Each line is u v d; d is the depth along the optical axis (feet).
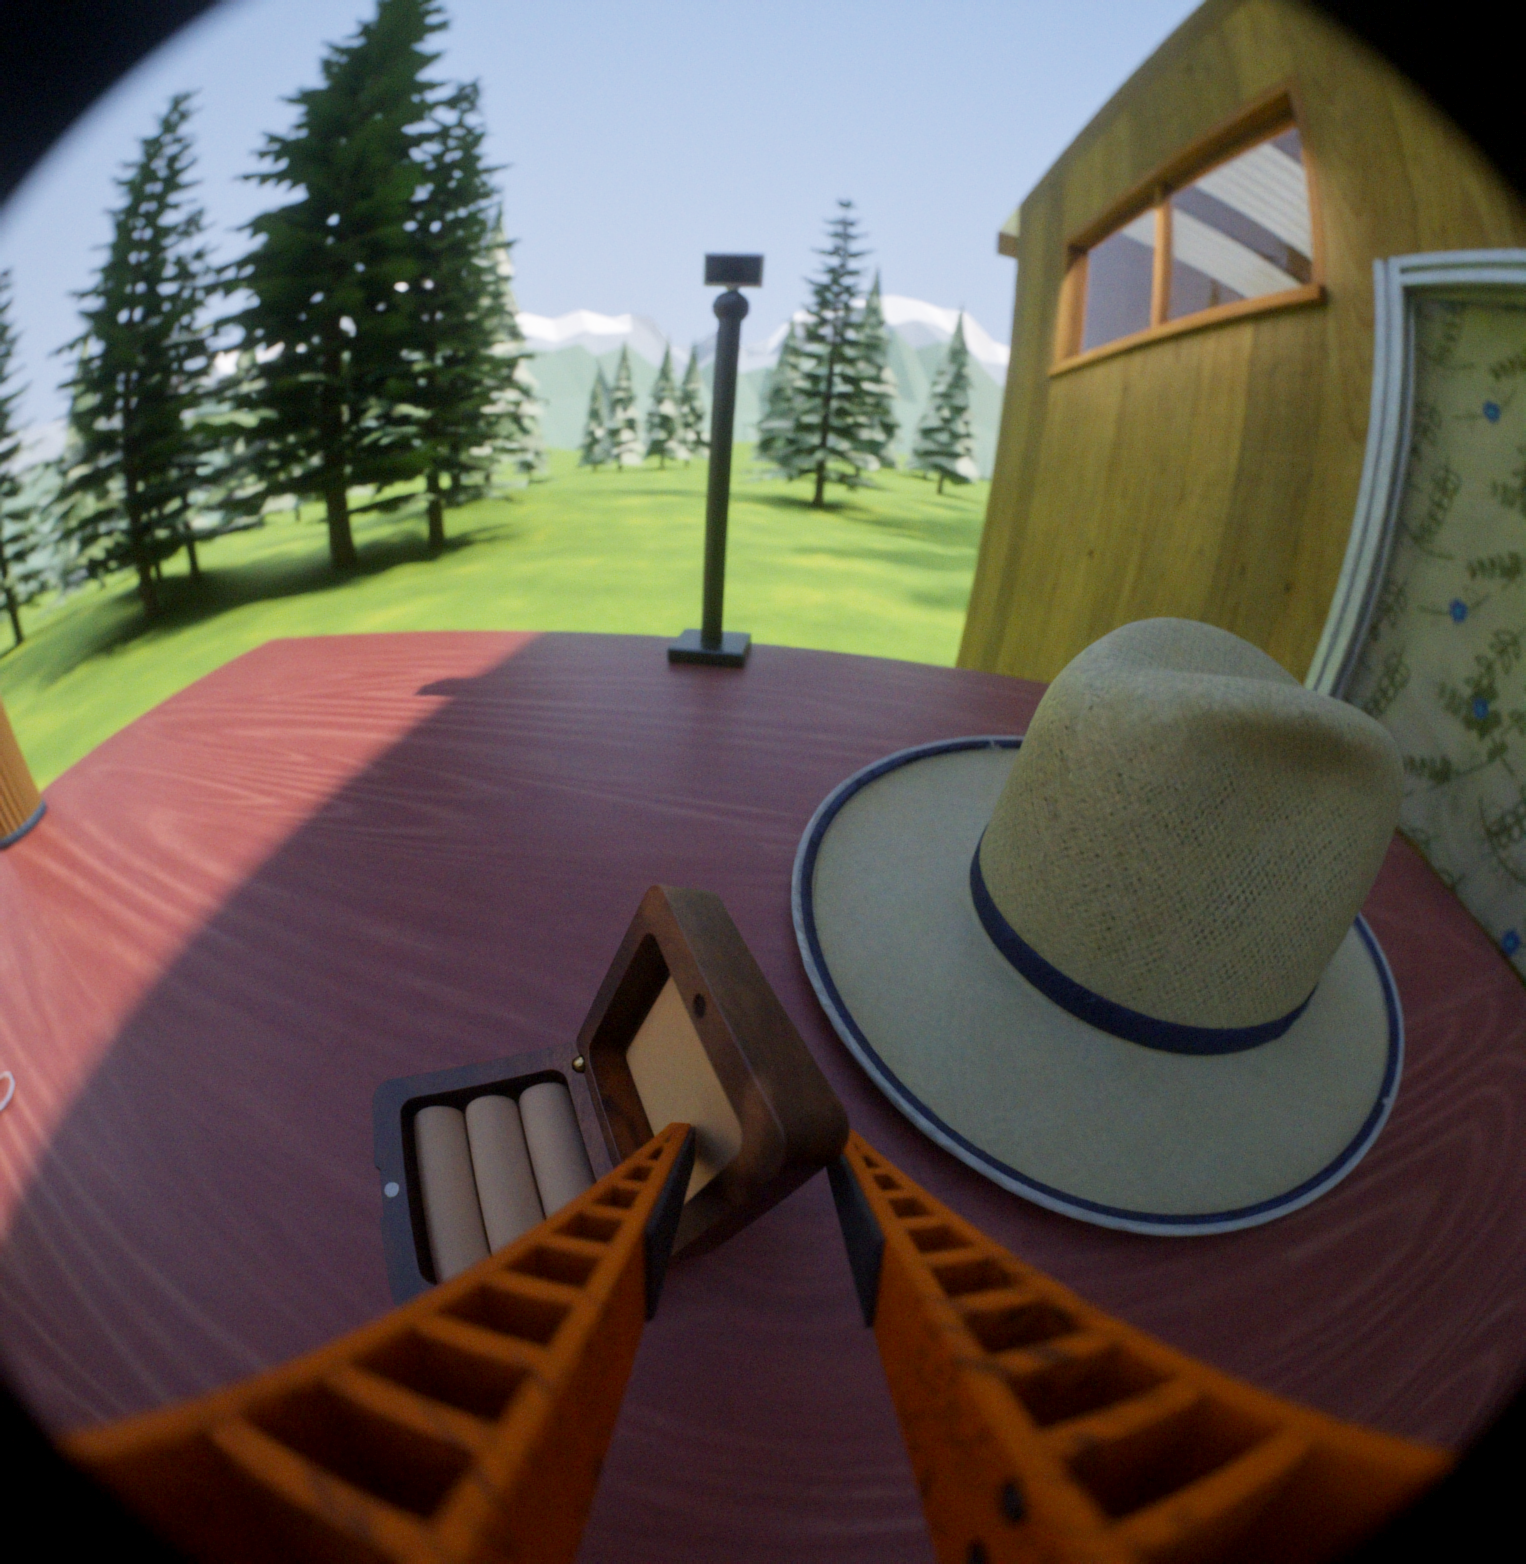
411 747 0.903
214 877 0.545
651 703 1.116
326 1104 0.349
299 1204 0.260
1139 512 2.956
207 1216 0.205
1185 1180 0.332
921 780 0.921
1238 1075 0.419
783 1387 0.226
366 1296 0.219
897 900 0.671
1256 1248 0.249
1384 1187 0.230
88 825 0.550
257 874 0.571
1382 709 1.044
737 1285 0.295
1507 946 0.459
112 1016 0.305
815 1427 0.198
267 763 0.817
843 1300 0.287
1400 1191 0.213
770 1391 0.223
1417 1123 0.272
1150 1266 0.272
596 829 0.748
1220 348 1.693
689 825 0.774
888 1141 0.406
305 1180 0.281
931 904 0.665
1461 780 0.715
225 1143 0.271
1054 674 4.463
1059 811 0.476
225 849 0.598
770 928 0.619
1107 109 1.354
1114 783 0.424
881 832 0.791
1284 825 0.383
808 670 1.351
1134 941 0.441
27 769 0.467
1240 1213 0.267
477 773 0.845
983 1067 0.469
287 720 0.977
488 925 0.576
